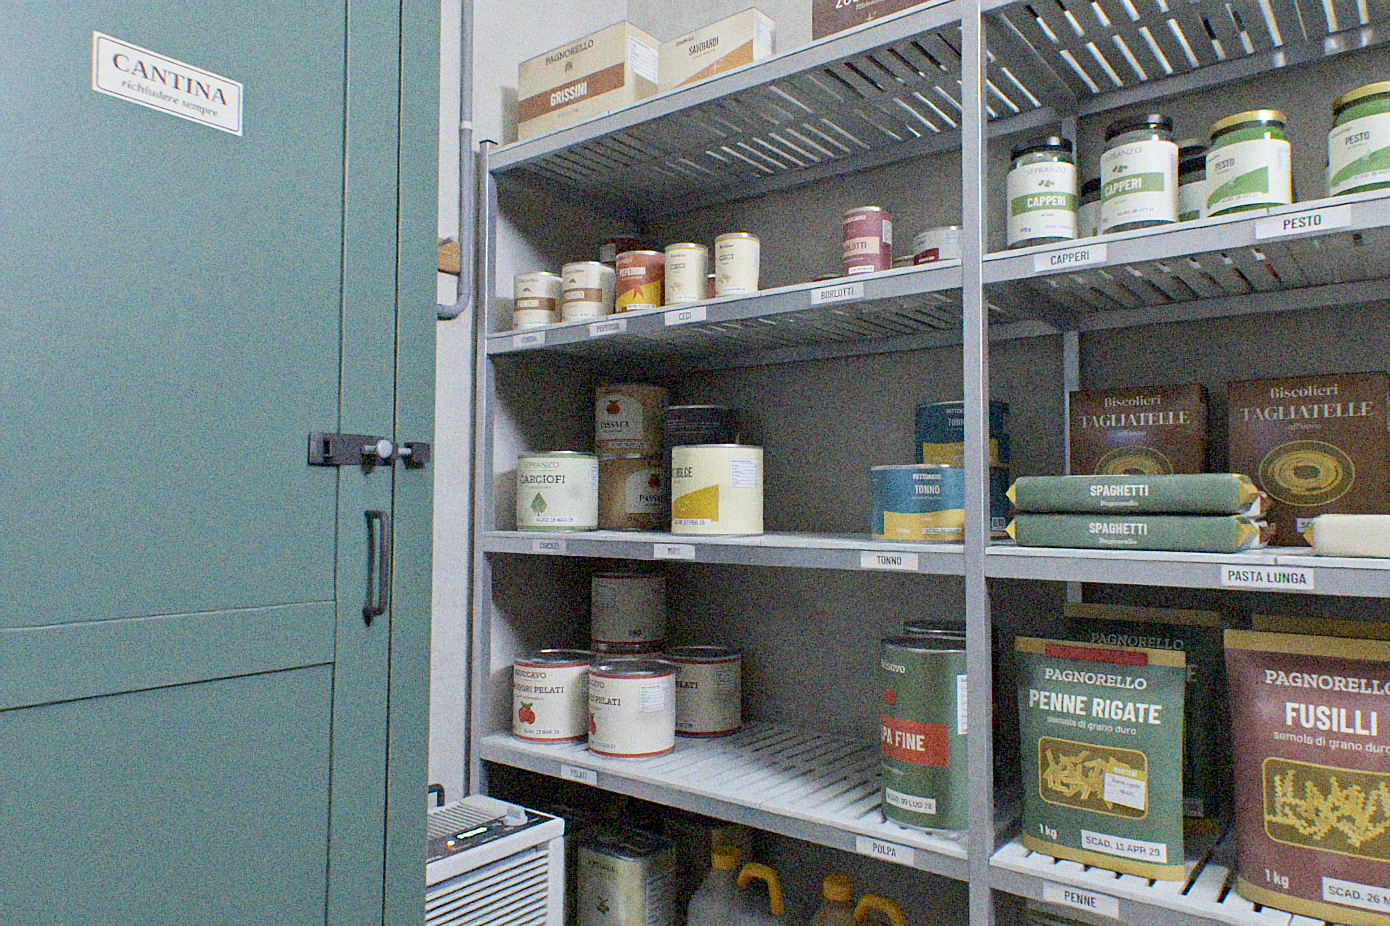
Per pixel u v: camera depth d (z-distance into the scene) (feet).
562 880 5.324
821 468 6.267
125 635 3.214
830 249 6.291
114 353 3.227
